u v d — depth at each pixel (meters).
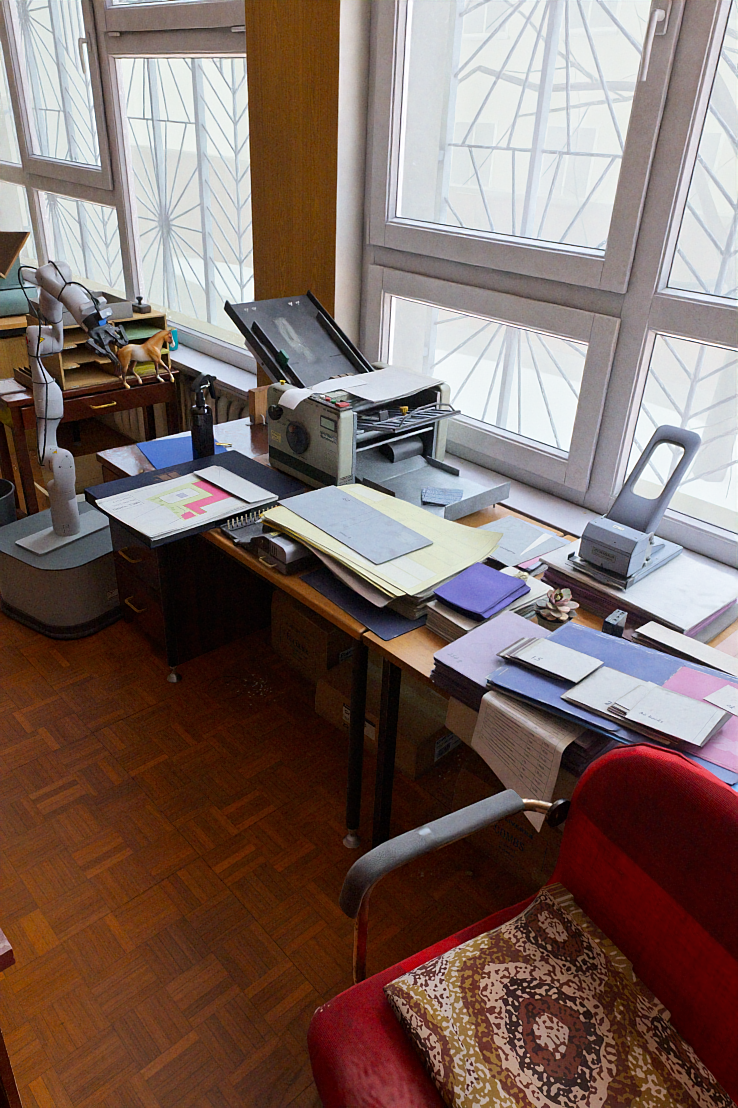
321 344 2.656
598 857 1.280
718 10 1.766
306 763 2.424
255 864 2.096
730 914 1.083
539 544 2.121
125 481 2.344
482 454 2.643
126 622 3.033
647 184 1.972
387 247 2.678
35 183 4.490
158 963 1.849
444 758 2.456
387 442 2.405
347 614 1.840
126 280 4.067
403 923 1.962
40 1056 1.668
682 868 1.142
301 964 1.859
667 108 1.895
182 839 2.158
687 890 1.140
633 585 1.854
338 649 2.649
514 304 2.347
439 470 2.499
